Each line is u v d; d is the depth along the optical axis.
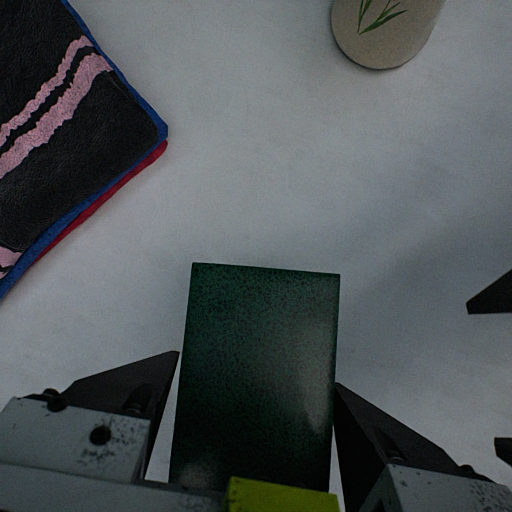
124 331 0.291
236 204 0.283
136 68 0.280
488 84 0.273
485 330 0.282
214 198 0.283
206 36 0.278
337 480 0.292
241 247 0.285
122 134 0.229
